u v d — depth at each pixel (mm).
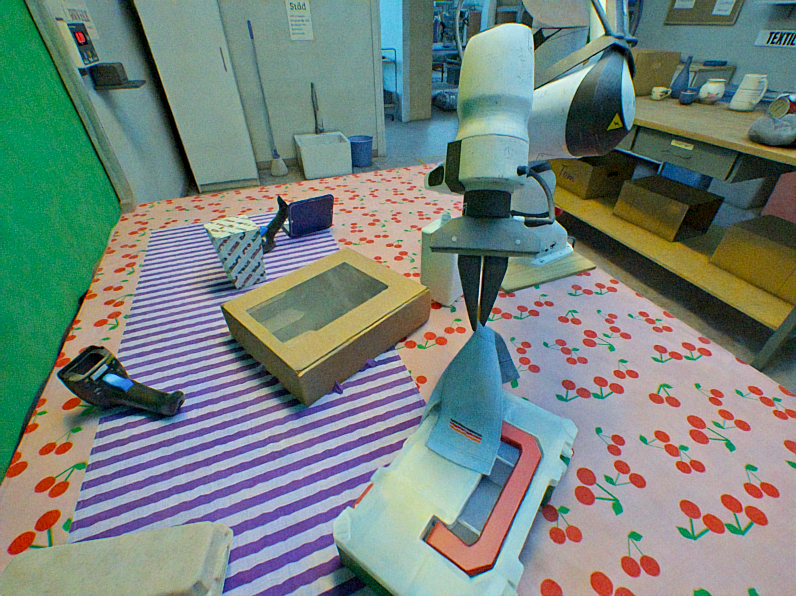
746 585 457
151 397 643
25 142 859
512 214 980
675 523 513
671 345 791
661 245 2196
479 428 499
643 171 4004
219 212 1338
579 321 854
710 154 1682
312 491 547
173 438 617
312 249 1120
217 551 442
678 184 2354
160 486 554
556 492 547
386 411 658
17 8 975
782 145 1519
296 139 3853
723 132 1692
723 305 2141
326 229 1225
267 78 3637
